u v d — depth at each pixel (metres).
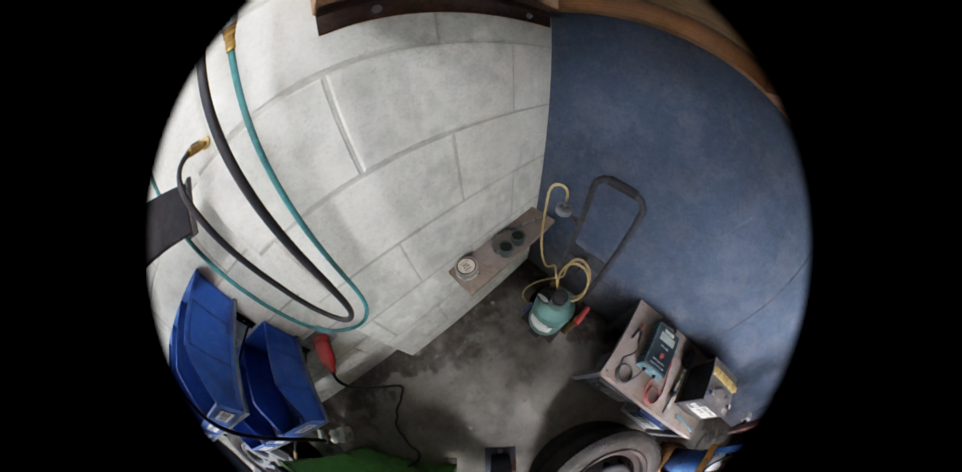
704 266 0.375
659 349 0.469
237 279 0.233
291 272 0.295
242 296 0.253
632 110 0.362
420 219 0.486
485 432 0.657
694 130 0.248
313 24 0.094
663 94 0.263
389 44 0.200
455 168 0.470
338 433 0.512
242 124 0.111
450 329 1.006
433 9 0.185
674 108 0.262
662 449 0.320
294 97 0.157
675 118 0.276
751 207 0.170
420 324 0.784
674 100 0.248
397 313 0.631
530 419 0.680
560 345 0.898
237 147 0.121
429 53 0.253
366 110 0.256
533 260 1.203
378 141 0.306
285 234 0.123
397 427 0.659
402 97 0.283
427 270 0.619
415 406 0.746
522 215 0.844
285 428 0.193
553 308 0.726
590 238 0.762
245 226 0.184
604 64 0.329
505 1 0.212
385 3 0.134
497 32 0.288
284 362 0.302
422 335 0.856
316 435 0.532
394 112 0.292
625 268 0.683
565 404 0.702
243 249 0.233
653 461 0.219
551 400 0.727
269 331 0.318
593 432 0.466
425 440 0.629
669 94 0.249
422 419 0.703
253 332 0.290
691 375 0.365
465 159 0.474
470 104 0.384
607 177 0.425
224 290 0.202
